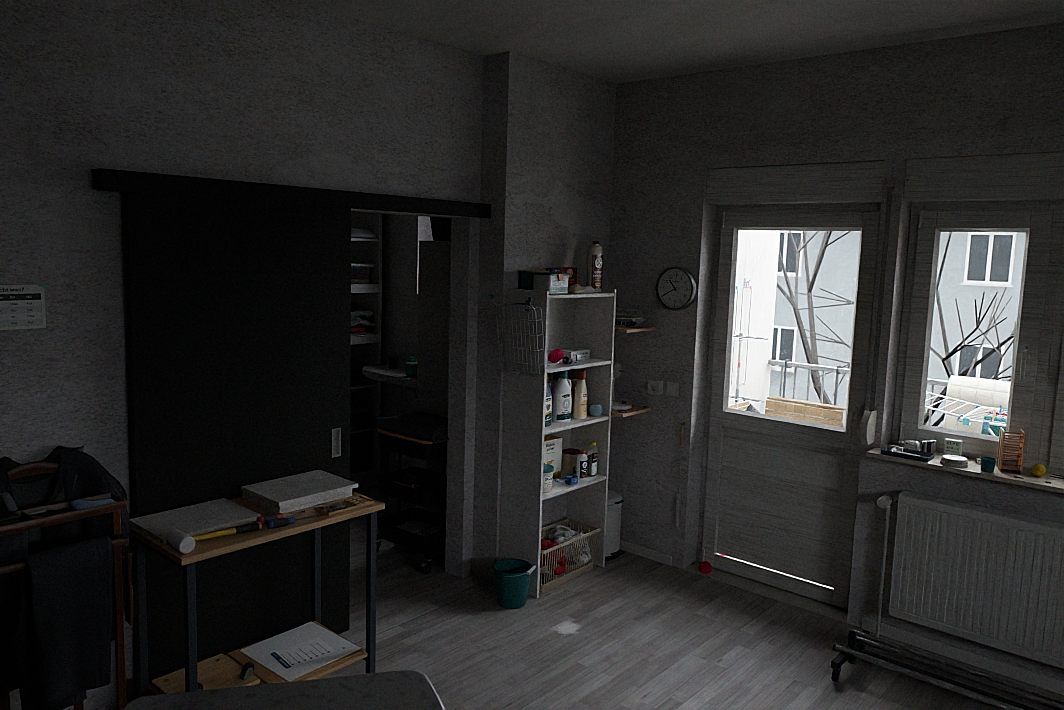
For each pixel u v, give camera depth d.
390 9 3.359
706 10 3.235
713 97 4.287
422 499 4.408
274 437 3.341
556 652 3.615
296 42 3.310
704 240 4.422
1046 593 3.328
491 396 4.250
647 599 4.199
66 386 2.780
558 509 4.690
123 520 2.751
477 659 3.531
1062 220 3.411
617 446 4.870
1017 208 3.518
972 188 3.519
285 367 3.347
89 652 2.528
